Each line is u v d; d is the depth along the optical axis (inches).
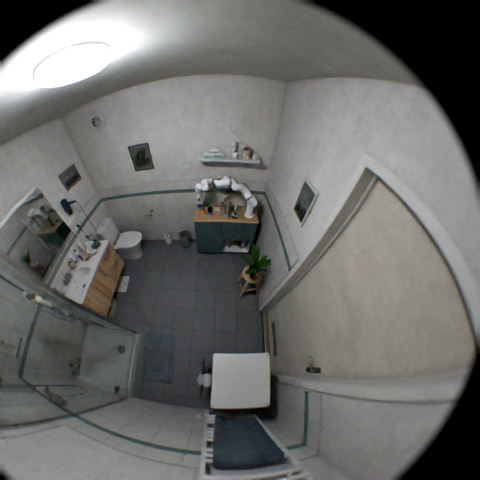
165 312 86.02
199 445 26.72
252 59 15.57
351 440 10.62
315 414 22.78
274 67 18.10
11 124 11.54
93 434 21.11
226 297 89.39
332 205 27.37
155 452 21.27
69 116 38.48
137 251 100.54
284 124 42.15
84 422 24.69
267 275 74.68
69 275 57.57
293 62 12.53
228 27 5.51
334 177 24.91
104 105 38.89
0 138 13.02
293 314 52.62
